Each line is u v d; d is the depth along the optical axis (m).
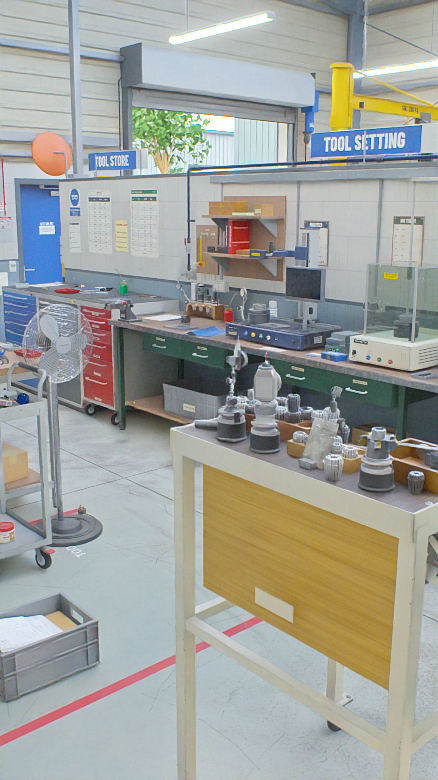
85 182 7.273
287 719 2.671
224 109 10.646
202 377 6.088
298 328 4.859
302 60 11.639
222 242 5.919
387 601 1.511
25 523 3.957
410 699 1.488
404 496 1.472
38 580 3.668
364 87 12.189
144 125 27.983
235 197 5.720
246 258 5.415
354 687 2.853
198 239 6.064
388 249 4.786
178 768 2.140
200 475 5.124
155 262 6.628
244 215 5.366
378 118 12.082
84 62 9.217
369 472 1.492
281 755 2.492
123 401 6.100
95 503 4.630
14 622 2.959
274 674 1.769
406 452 1.679
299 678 2.909
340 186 4.994
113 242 7.067
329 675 2.546
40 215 9.374
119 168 6.891
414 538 1.392
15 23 8.582
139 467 5.275
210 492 1.889
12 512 4.059
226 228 5.566
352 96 7.673
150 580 3.677
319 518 1.619
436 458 1.553
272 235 5.492
